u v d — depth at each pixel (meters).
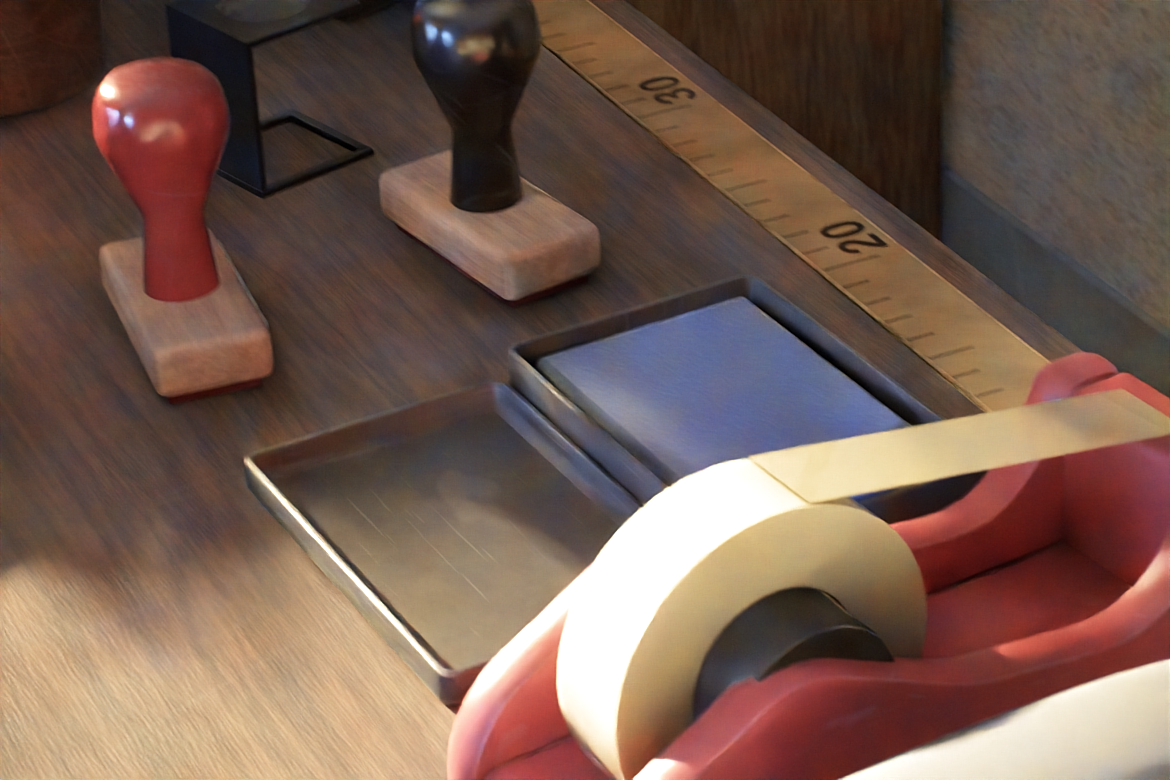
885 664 0.580
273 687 0.661
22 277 0.819
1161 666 0.551
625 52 0.916
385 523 0.706
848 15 2.605
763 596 0.578
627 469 0.701
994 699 0.591
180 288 0.768
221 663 0.669
